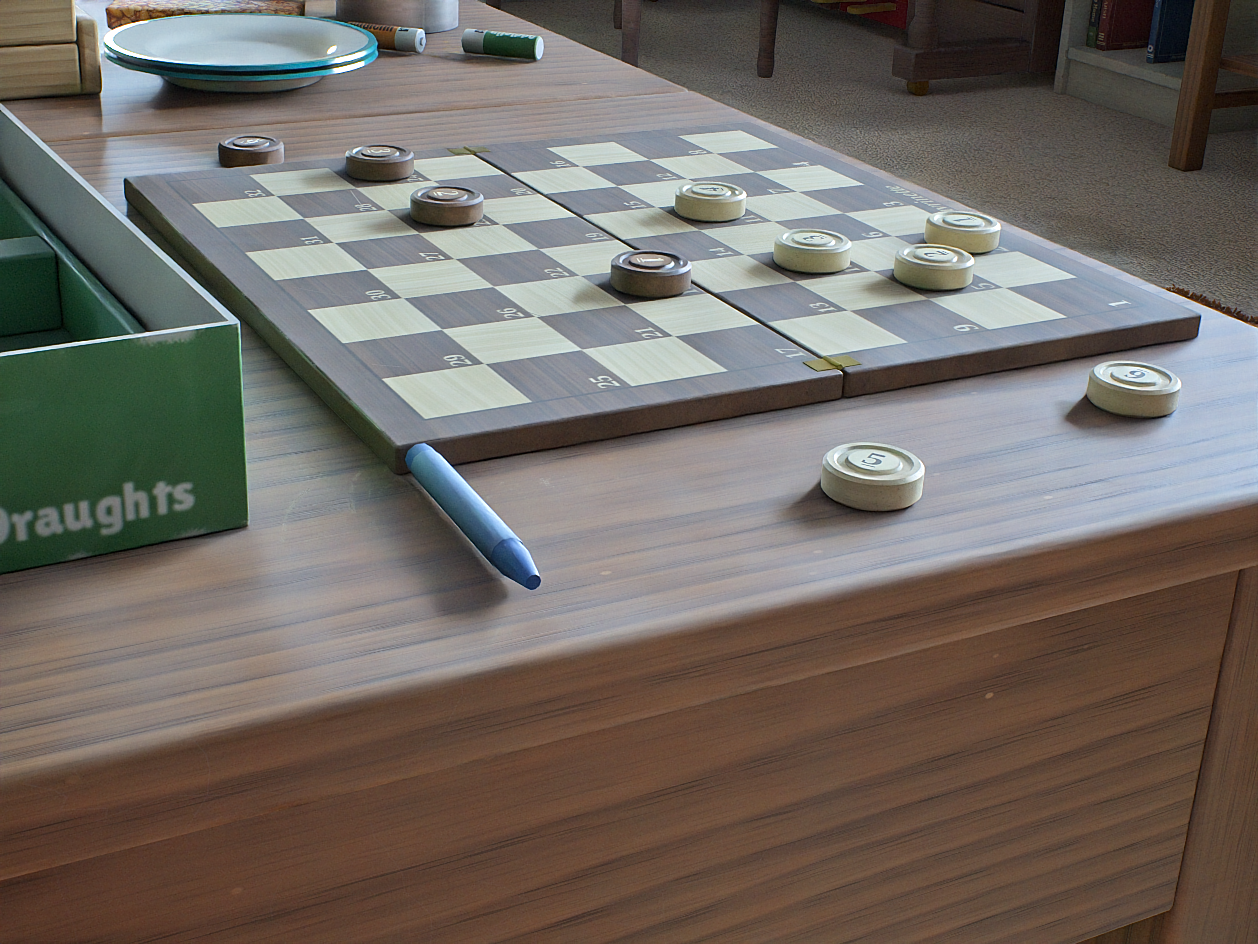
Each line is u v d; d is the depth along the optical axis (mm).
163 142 888
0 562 473
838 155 916
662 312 655
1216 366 655
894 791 564
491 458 554
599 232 743
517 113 972
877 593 492
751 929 557
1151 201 2603
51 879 435
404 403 567
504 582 482
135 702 421
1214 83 2723
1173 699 613
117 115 934
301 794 427
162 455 485
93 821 404
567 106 992
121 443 477
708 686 475
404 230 735
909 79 3142
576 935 523
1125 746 610
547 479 543
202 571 481
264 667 437
